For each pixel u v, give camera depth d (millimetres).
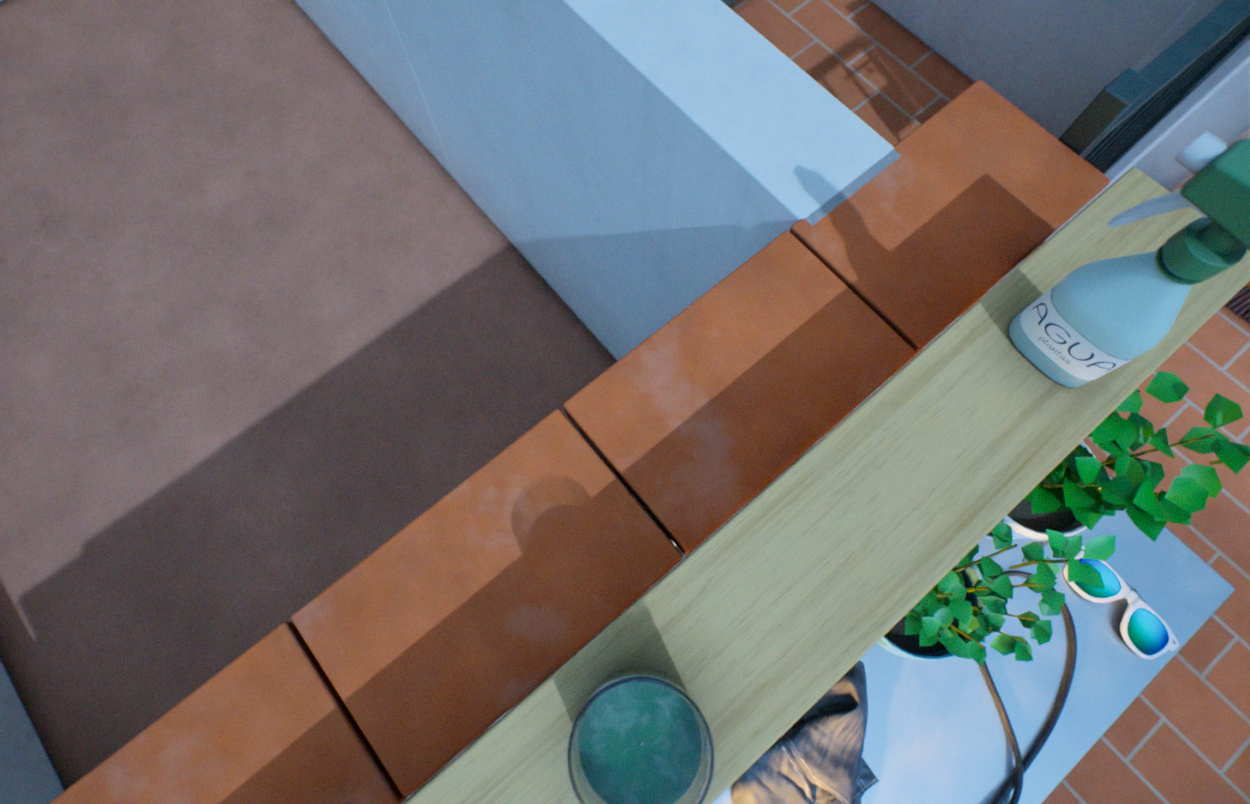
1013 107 743
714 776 423
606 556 594
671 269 1077
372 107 2078
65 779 1492
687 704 386
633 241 1133
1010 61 1942
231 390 1782
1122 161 1576
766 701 437
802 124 741
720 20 791
